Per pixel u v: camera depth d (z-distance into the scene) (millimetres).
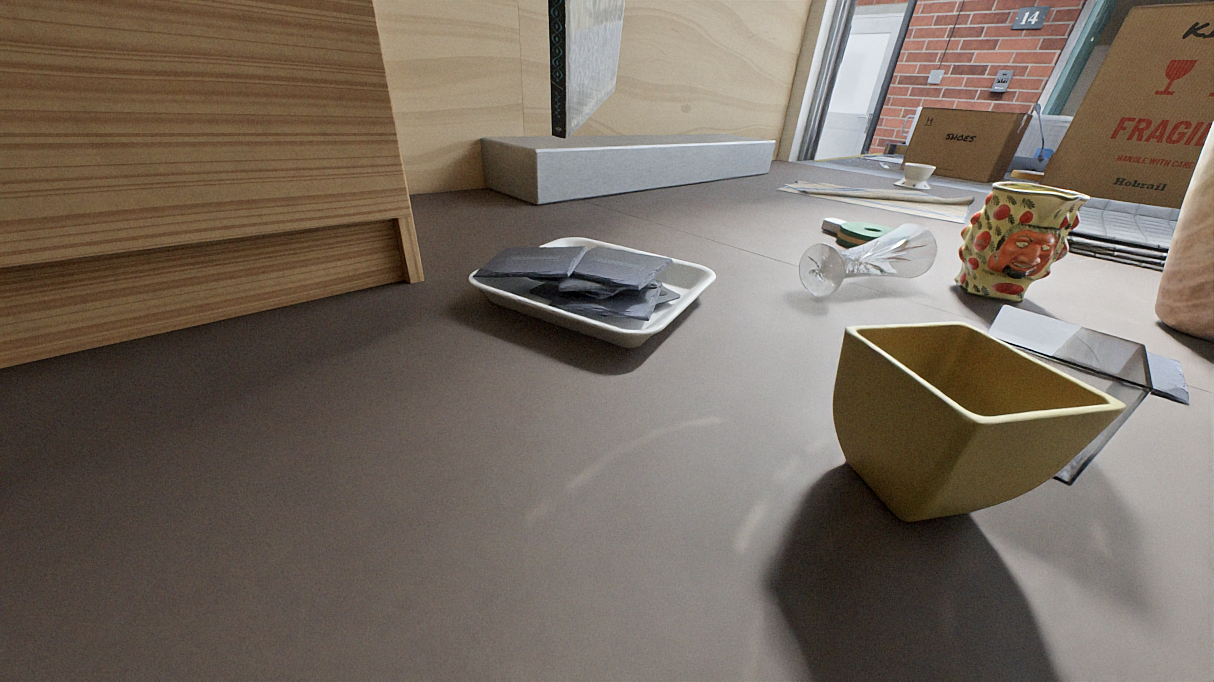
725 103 1410
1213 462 302
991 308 523
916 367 269
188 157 304
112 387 294
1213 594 215
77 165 271
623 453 272
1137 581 218
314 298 424
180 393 293
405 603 186
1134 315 535
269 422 275
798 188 1179
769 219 851
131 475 233
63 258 282
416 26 733
